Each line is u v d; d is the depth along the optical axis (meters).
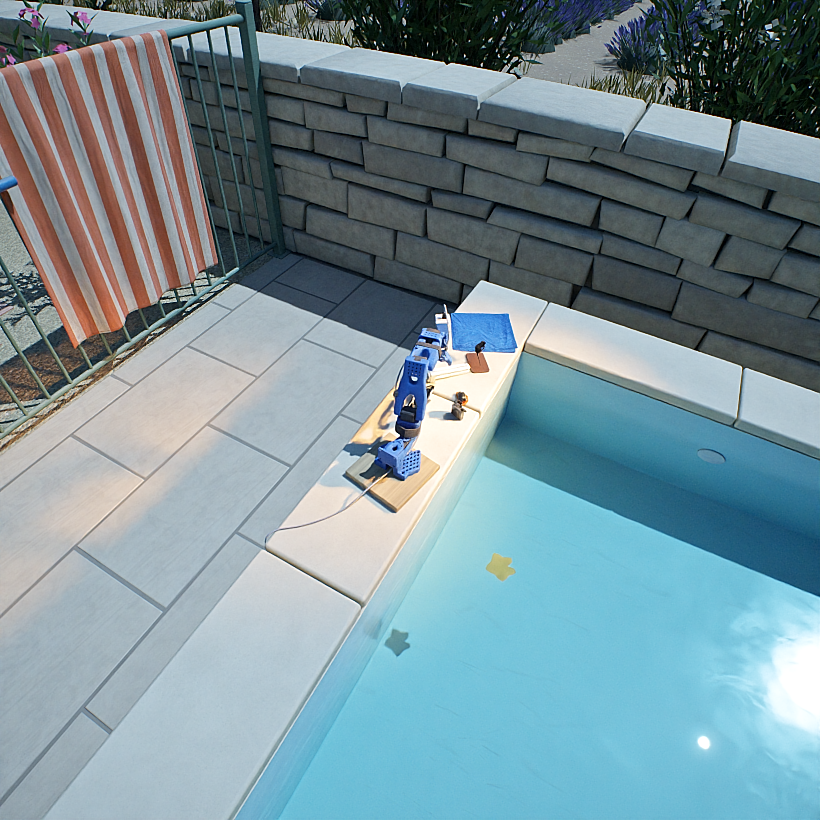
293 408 2.053
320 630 0.961
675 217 1.810
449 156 2.069
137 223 1.963
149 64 1.756
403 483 1.179
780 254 1.716
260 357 2.252
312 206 2.618
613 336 1.613
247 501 1.749
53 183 1.599
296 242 2.796
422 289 2.580
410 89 1.954
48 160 1.560
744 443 1.429
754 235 1.716
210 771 0.798
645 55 6.057
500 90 2.020
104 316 1.947
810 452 1.346
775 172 1.563
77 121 1.612
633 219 1.885
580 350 1.558
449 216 2.245
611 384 1.524
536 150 1.892
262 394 2.099
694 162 1.659
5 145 1.466
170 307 2.478
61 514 1.679
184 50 2.321
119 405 2.025
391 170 2.231
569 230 2.033
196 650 0.925
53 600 1.482
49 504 1.703
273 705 0.869
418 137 2.076
